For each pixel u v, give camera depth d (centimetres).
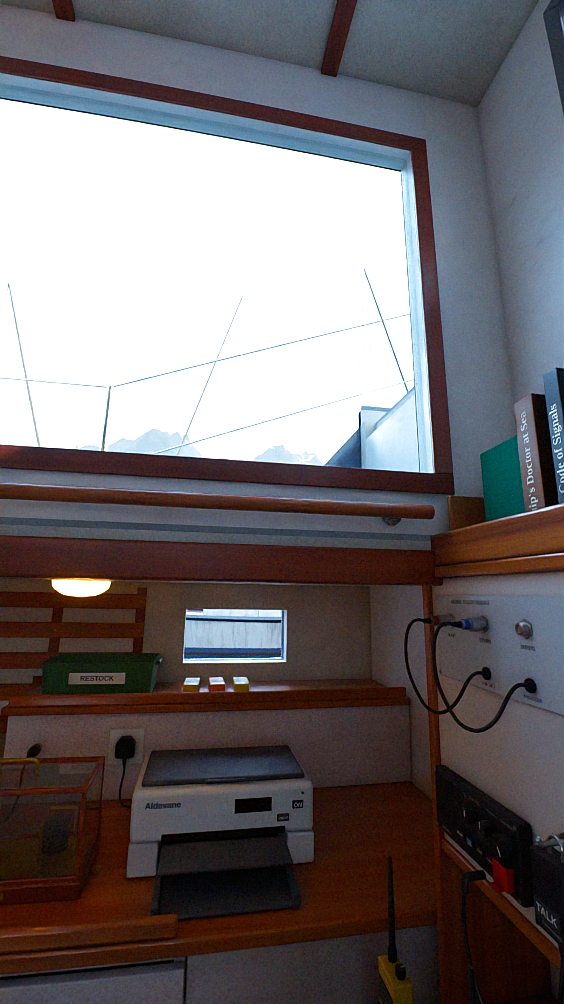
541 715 54.3
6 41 88.4
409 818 103.2
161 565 70.6
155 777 86.4
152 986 63.7
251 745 118.6
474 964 69.9
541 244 85.8
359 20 93.0
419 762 121.6
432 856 87.8
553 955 49.0
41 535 69.5
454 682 73.4
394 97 105.0
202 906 71.4
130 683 121.3
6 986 60.9
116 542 70.1
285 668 153.5
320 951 70.3
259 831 84.4
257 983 67.8
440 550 77.9
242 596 156.1
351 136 98.9
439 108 107.1
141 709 114.6
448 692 74.9
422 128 104.4
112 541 70.0
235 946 66.3
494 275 98.4
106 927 64.1
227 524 75.3
